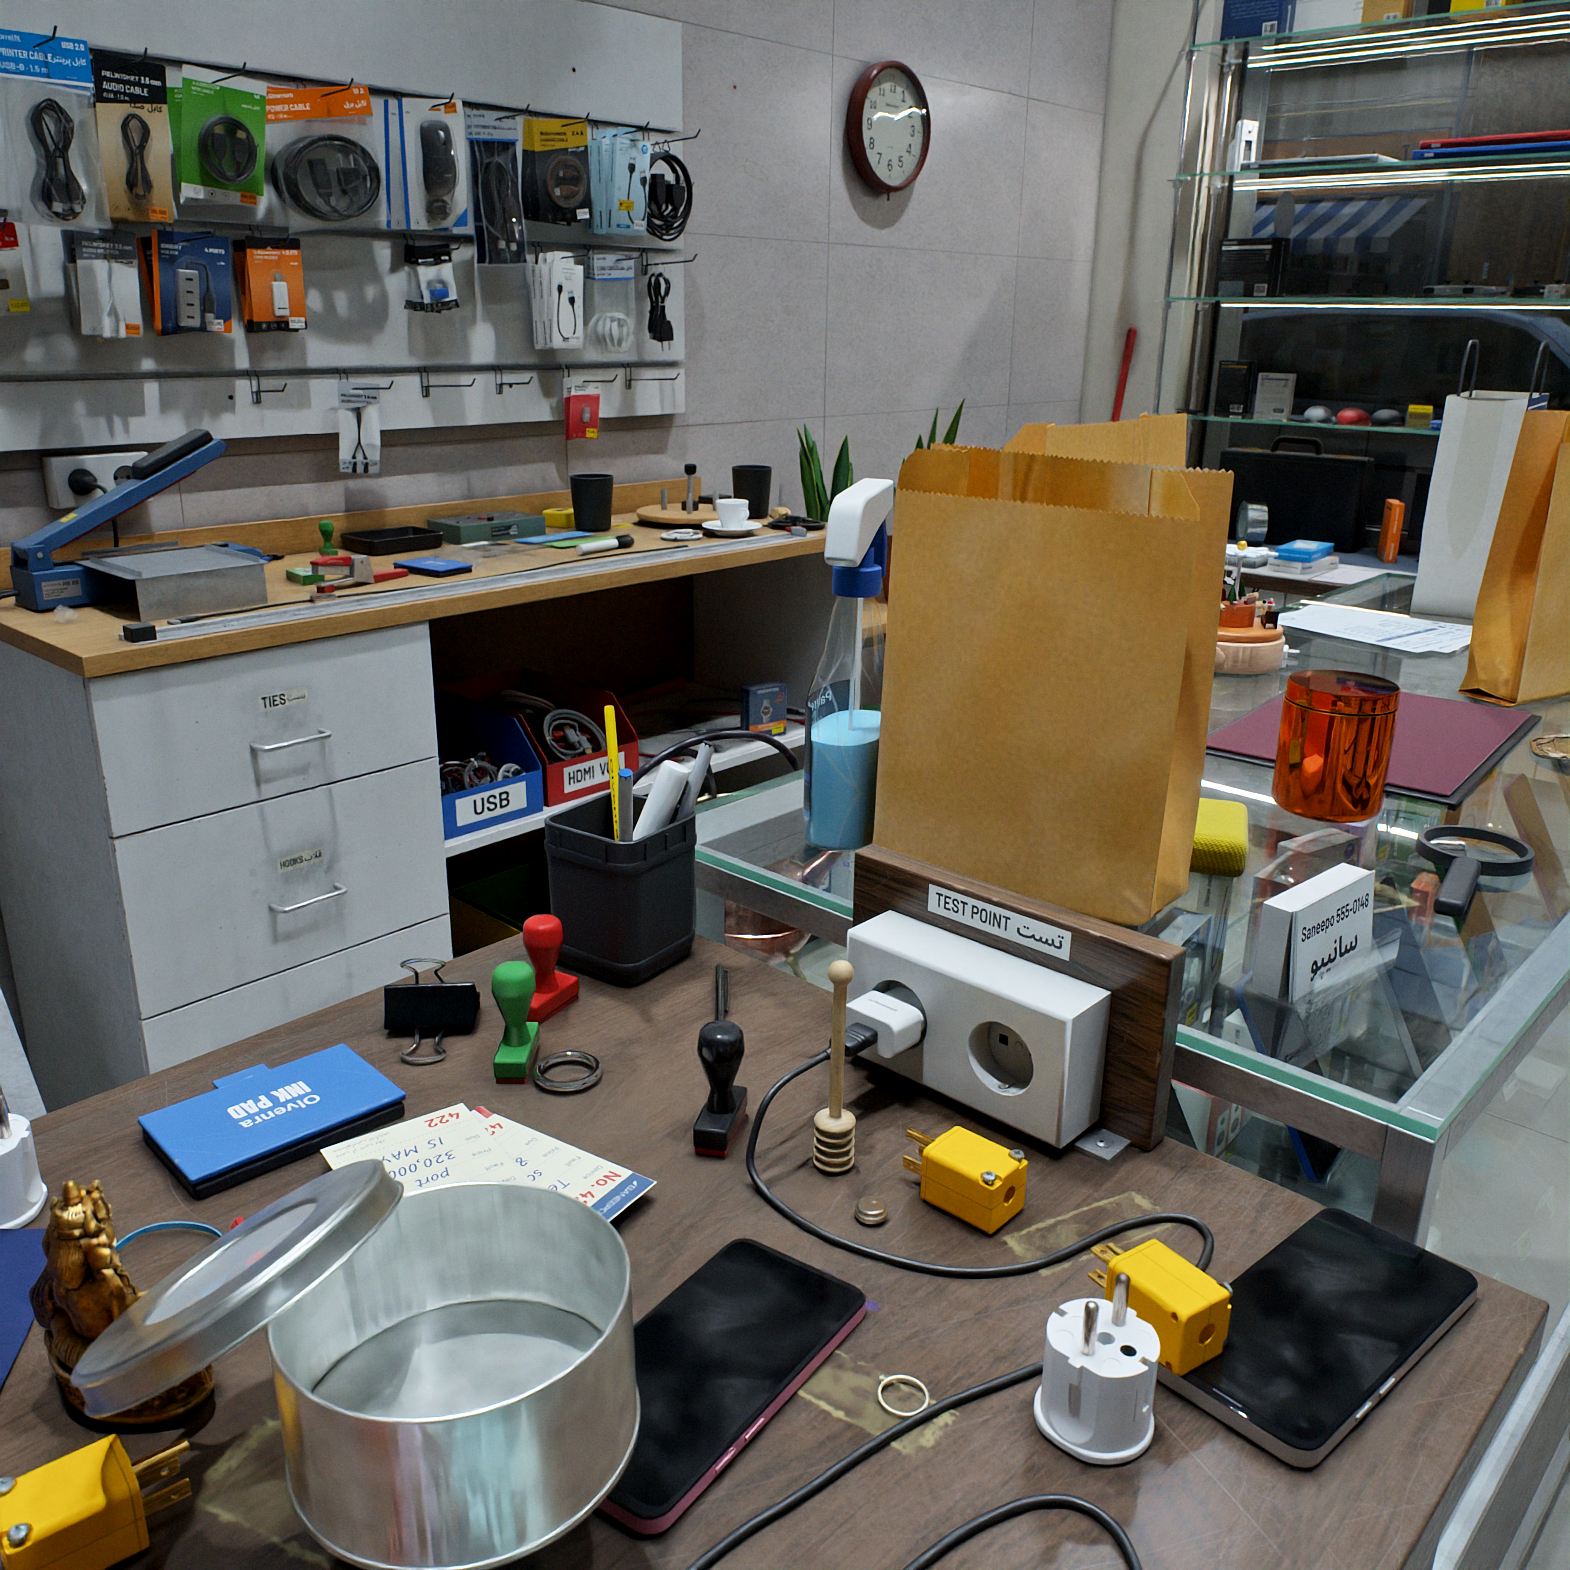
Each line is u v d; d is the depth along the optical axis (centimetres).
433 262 230.5
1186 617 76.1
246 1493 48.7
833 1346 55.6
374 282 231.4
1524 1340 56.9
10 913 209.4
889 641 88.7
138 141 192.1
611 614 290.4
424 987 79.2
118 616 185.1
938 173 337.9
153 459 194.8
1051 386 396.8
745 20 281.7
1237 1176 67.5
